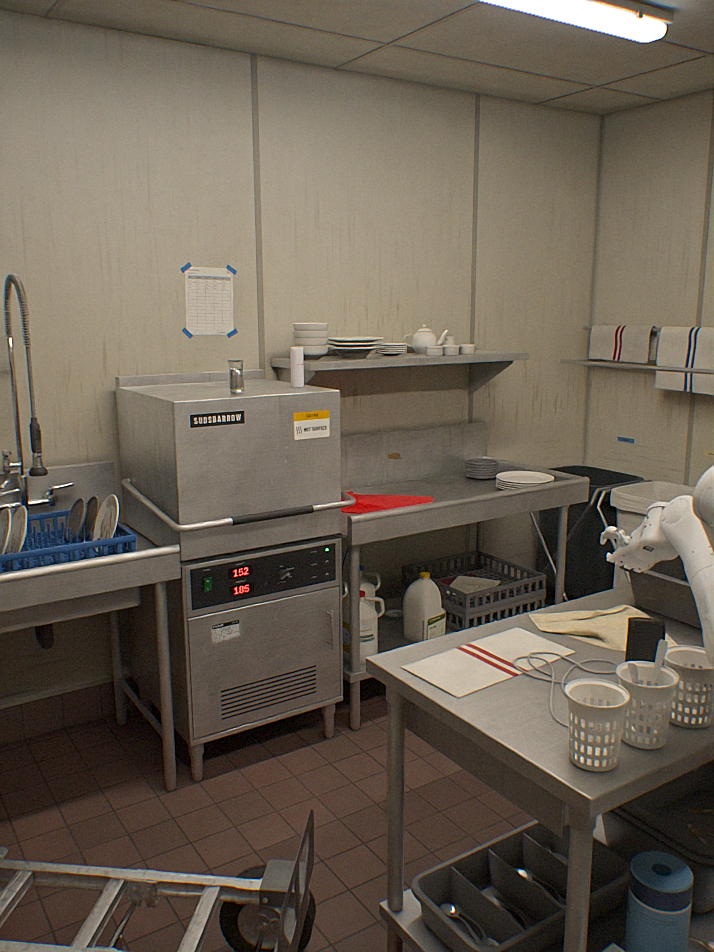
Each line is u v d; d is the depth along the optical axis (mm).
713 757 1593
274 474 2969
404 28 3094
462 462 4330
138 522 3186
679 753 1544
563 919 1918
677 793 2443
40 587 2538
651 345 4318
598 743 1470
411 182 3928
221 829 2772
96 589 2636
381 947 2258
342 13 2933
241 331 3579
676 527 1530
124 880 2132
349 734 3383
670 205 4240
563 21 3025
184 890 2135
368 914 2381
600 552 4352
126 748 3284
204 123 3340
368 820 2817
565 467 4762
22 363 3114
